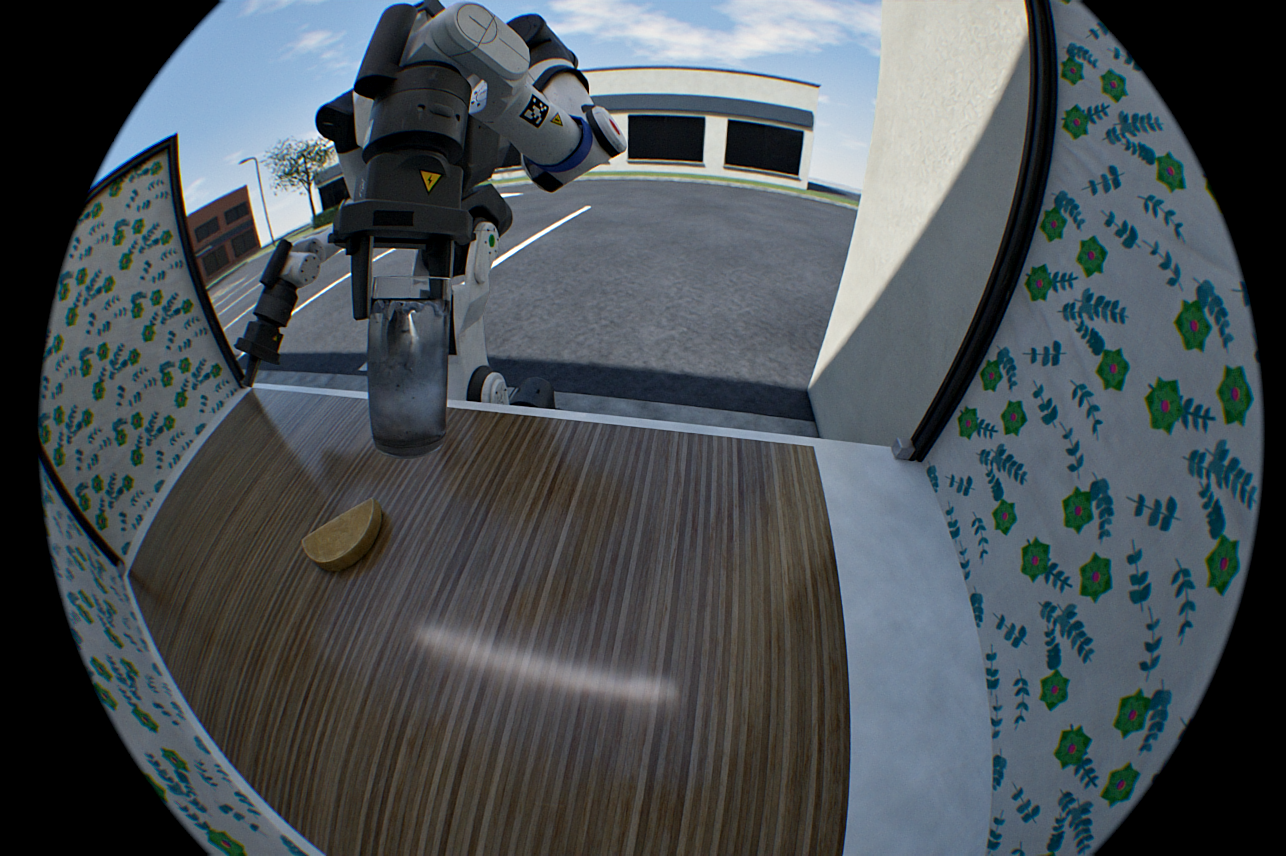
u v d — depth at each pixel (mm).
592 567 403
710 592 383
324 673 257
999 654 257
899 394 938
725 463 523
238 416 574
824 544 425
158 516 306
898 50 578
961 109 441
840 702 282
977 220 525
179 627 188
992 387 363
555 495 475
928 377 788
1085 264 172
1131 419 134
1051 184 184
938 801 169
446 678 291
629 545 425
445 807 188
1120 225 102
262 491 427
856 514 459
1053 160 163
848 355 1346
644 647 337
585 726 274
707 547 425
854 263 1279
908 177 785
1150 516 98
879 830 165
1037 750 126
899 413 932
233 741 125
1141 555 100
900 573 389
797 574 397
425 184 205
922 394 815
